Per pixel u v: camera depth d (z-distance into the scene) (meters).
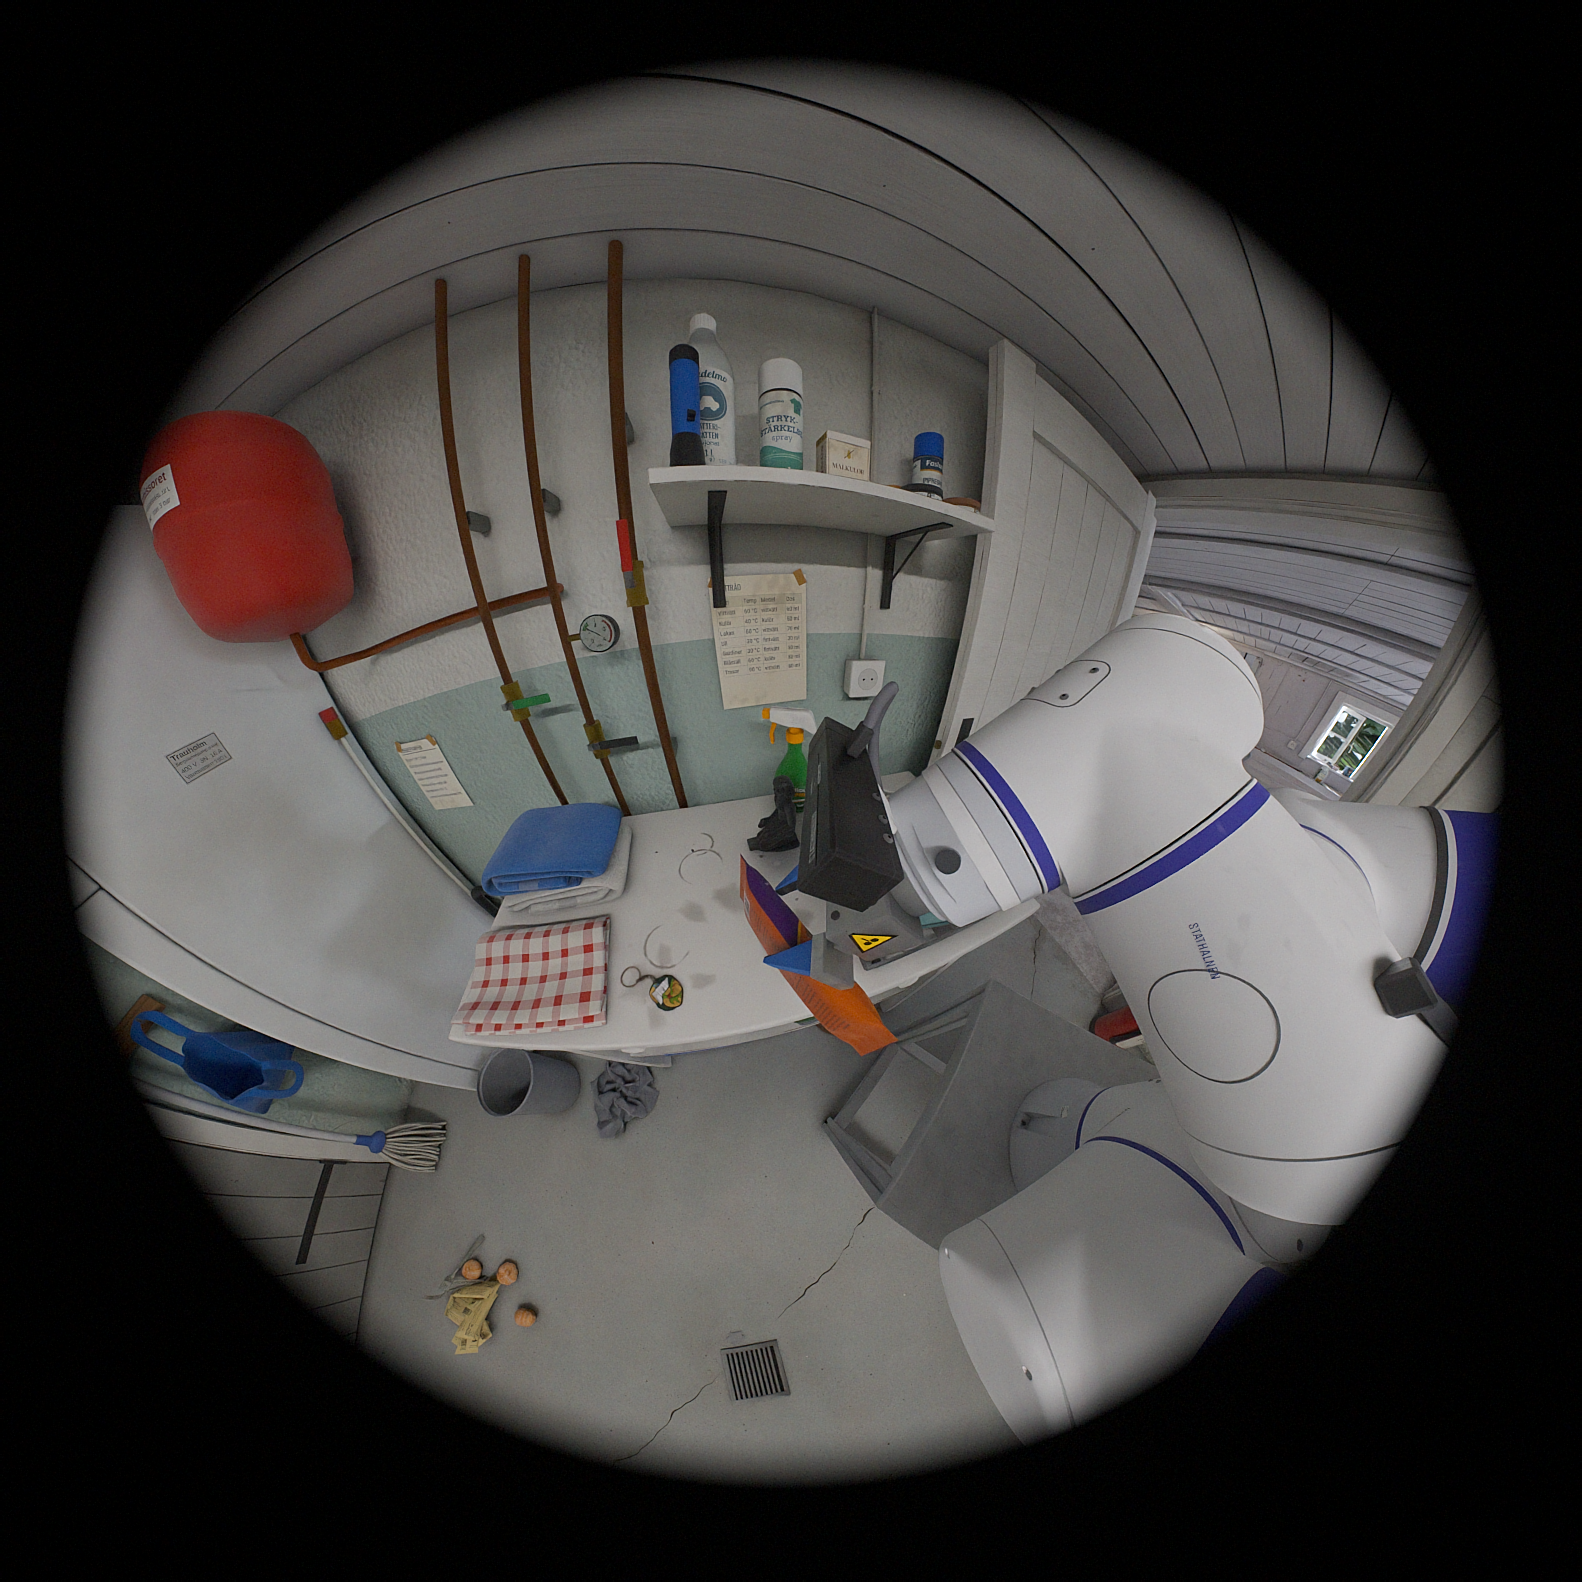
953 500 0.305
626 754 0.598
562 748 0.546
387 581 0.242
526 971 0.267
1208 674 0.052
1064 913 1.079
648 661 0.441
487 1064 0.424
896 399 0.303
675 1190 0.378
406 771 0.432
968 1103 0.225
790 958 0.169
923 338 0.222
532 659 0.431
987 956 0.987
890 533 0.436
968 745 0.133
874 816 0.107
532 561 0.341
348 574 0.168
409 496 0.189
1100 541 0.414
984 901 0.111
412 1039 0.282
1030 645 0.539
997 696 0.598
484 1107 0.328
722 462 0.257
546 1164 0.352
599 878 0.380
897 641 0.608
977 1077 0.251
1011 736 0.112
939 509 0.291
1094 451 0.267
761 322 0.195
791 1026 0.602
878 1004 0.866
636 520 0.361
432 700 0.388
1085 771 0.084
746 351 0.226
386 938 0.325
